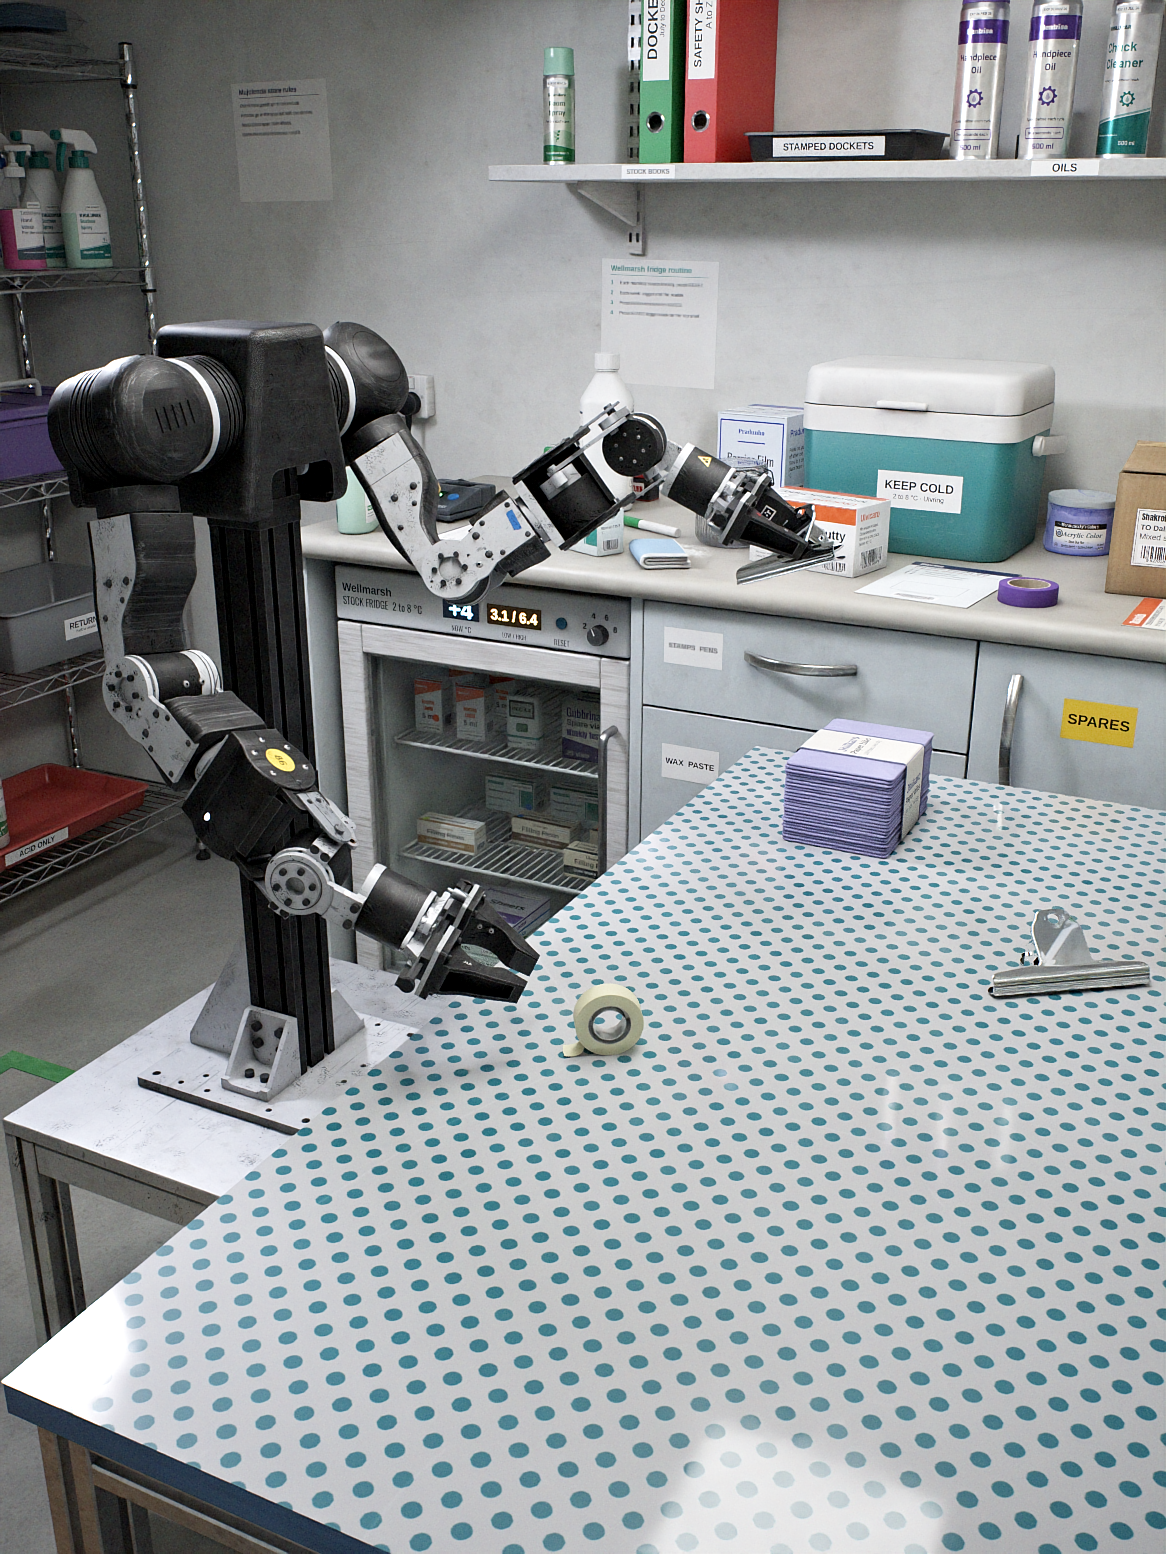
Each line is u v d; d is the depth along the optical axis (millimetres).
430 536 1487
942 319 2313
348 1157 1089
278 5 2655
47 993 2764
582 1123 1130
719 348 2488
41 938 2971
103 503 1249
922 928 1436
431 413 2762
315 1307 941
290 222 2783
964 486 2055
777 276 2407
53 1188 1582
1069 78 1970
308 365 1374
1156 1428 849
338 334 1474
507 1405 864
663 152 2189
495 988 1196
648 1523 787
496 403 2708
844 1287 959
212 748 1238
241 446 1329
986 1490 808
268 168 2766
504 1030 1258
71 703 3370
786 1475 817
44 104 2951
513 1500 801
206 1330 922
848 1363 896
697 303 2479
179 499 1368
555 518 1493
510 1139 1111
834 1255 988
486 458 2752
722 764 2070
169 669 1267
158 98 2828
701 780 2092
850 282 2358
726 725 2048
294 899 1195
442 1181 1063
